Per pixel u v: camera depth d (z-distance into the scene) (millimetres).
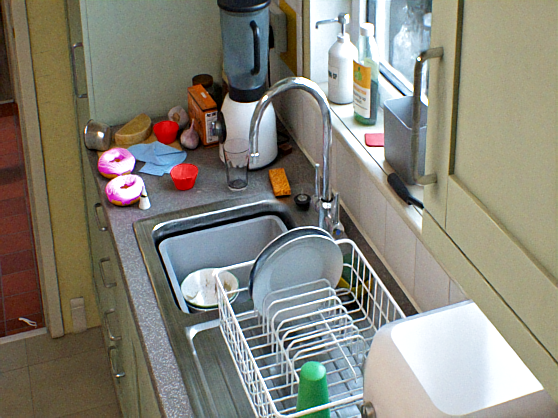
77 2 2707
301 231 1776
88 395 3274
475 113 998
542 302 901
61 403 3241
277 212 2326
